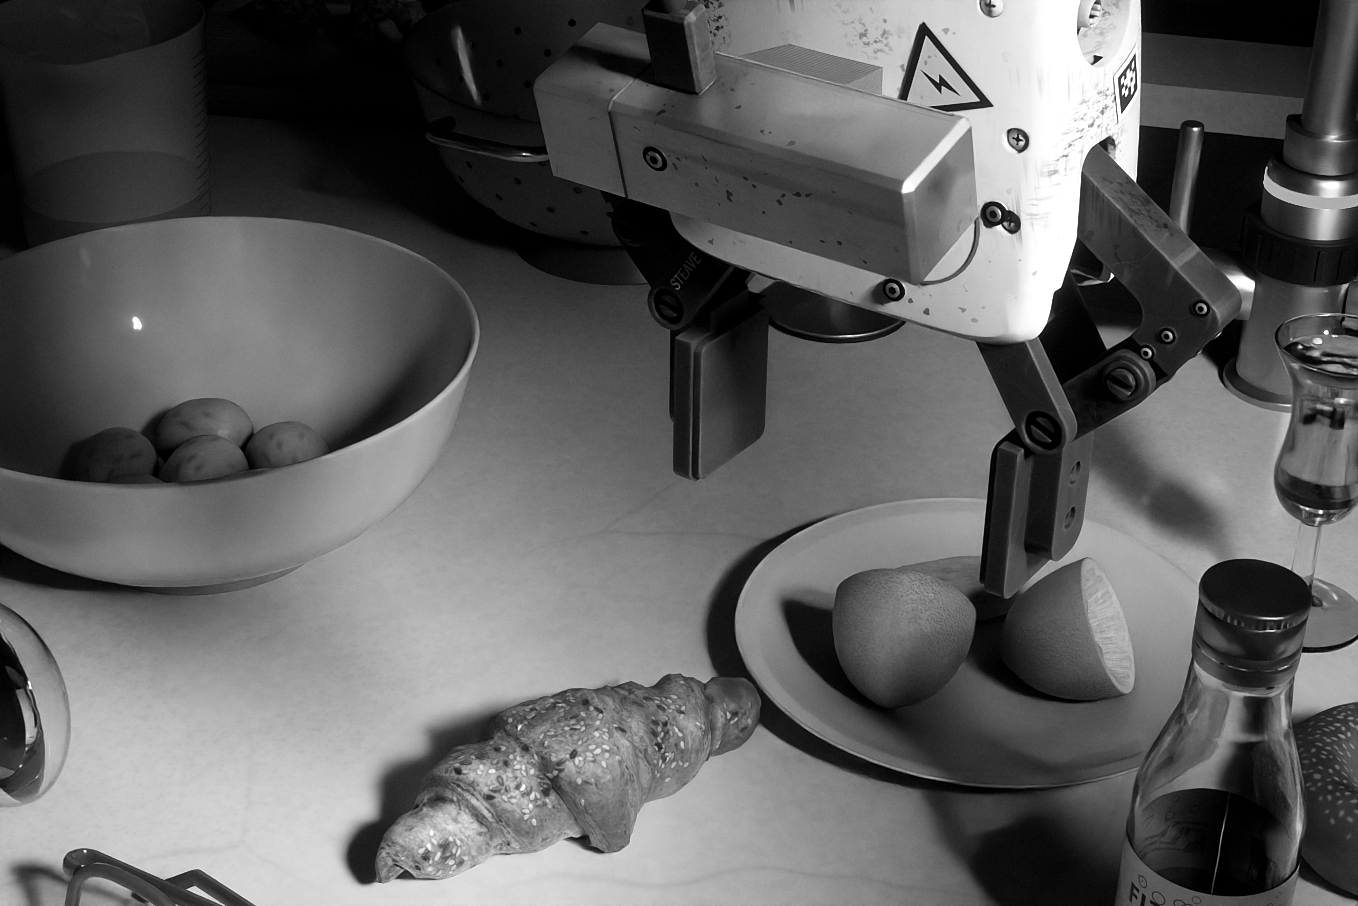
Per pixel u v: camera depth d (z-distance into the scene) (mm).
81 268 1039
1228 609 647
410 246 1255
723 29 477
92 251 1041
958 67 446
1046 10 436
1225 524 1009
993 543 500
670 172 443
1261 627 645
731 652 917
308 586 956
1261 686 656
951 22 443
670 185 446
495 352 1145
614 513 1010
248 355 1062
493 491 1026
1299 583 659
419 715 878
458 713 879
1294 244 1056
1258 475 1047
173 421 1009
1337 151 1042
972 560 960
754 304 549
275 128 1405
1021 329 469
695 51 431
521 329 1168
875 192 412
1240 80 1499
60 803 828
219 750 857
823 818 826
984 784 815
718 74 443
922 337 1166
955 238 430
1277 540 997
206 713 877
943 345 1158
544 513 1010
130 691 889
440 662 909
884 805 833
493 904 783
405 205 1304
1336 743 816
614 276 1215
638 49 453
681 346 532
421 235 1268
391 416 1021
